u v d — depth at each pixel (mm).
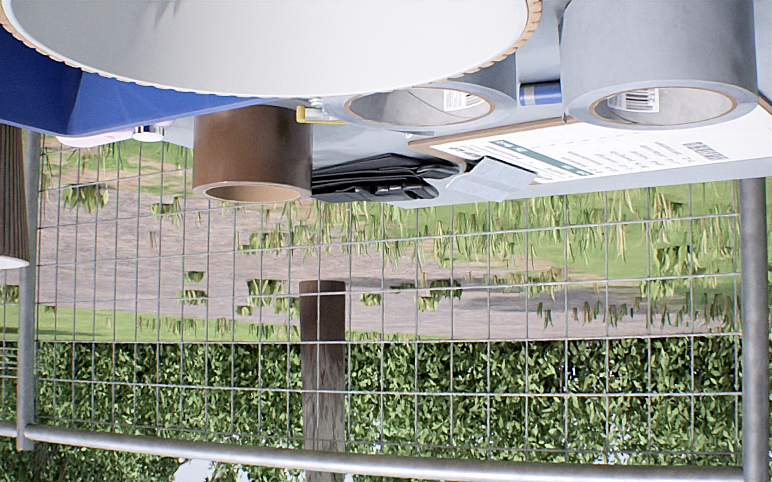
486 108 568
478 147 888
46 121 582
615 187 1098
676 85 504
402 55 222
